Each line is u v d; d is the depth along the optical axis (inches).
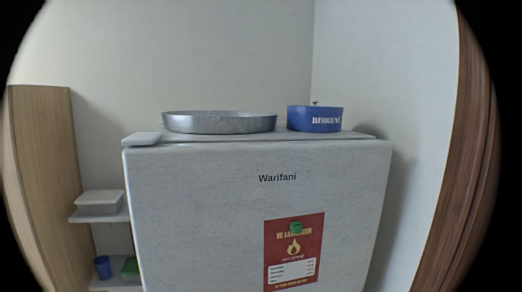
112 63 35.87
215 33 38.53
